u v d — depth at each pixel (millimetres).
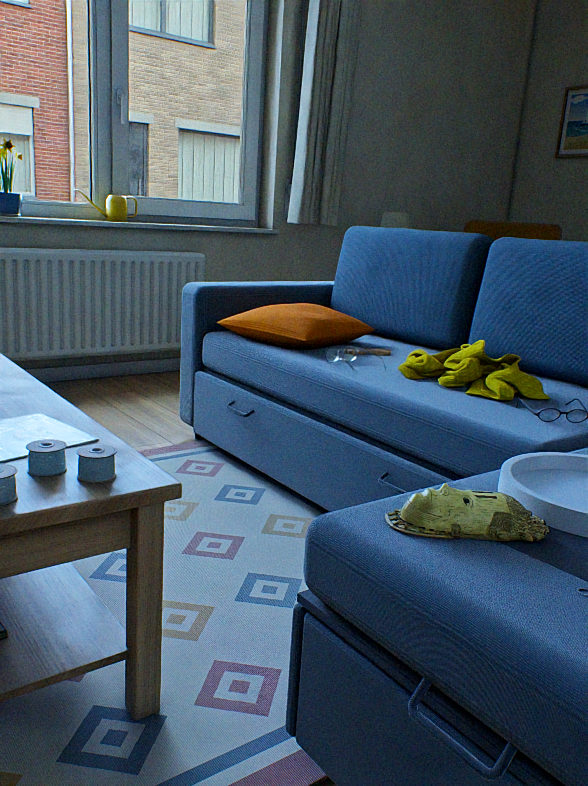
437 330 2377
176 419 2970
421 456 1723
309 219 3984
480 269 2309
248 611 1575
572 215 4771
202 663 1388
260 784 1108
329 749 1056
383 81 4227
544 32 4818
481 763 775
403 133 4412
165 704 1269
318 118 3832
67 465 1186
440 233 2424
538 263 2080
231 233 3858
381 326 2588
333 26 3730
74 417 1447
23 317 3178
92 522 1118
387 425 1797
